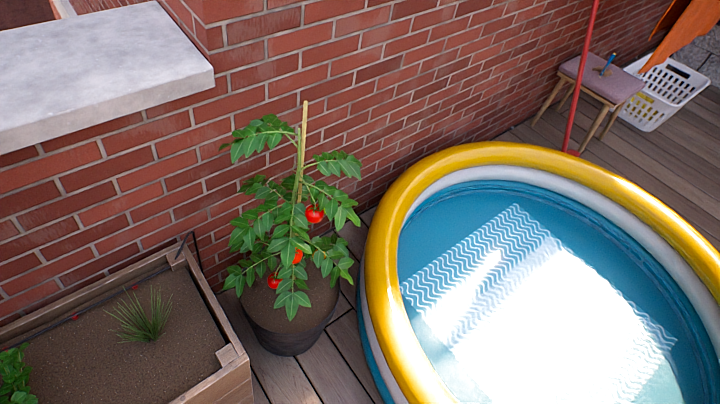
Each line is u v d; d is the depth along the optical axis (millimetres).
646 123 2791
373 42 1335
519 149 2021
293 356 1579
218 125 1159
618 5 2444
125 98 909
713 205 2334
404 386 1274
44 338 1126
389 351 1331
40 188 954
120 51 1001
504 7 1686
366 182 1909
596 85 2256
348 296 1760
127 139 1012
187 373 1100
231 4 956
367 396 1507
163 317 1196
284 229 1028
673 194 2363
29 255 1050
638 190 1903
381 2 1245
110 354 1118
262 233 1073
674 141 2699
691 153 2629
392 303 1420
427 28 1462
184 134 1107
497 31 1773
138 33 1060
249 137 954
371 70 1419
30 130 829
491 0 1597
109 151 1003
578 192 2041
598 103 2905
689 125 2831
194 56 1016
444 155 1937
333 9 1149
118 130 982
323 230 1948
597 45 2659
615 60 3114
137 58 988
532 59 2178
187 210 1299
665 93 3076
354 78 1390
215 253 1535
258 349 1581
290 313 1165
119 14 1113
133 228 1208
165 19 1118
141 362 1111
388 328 1365
